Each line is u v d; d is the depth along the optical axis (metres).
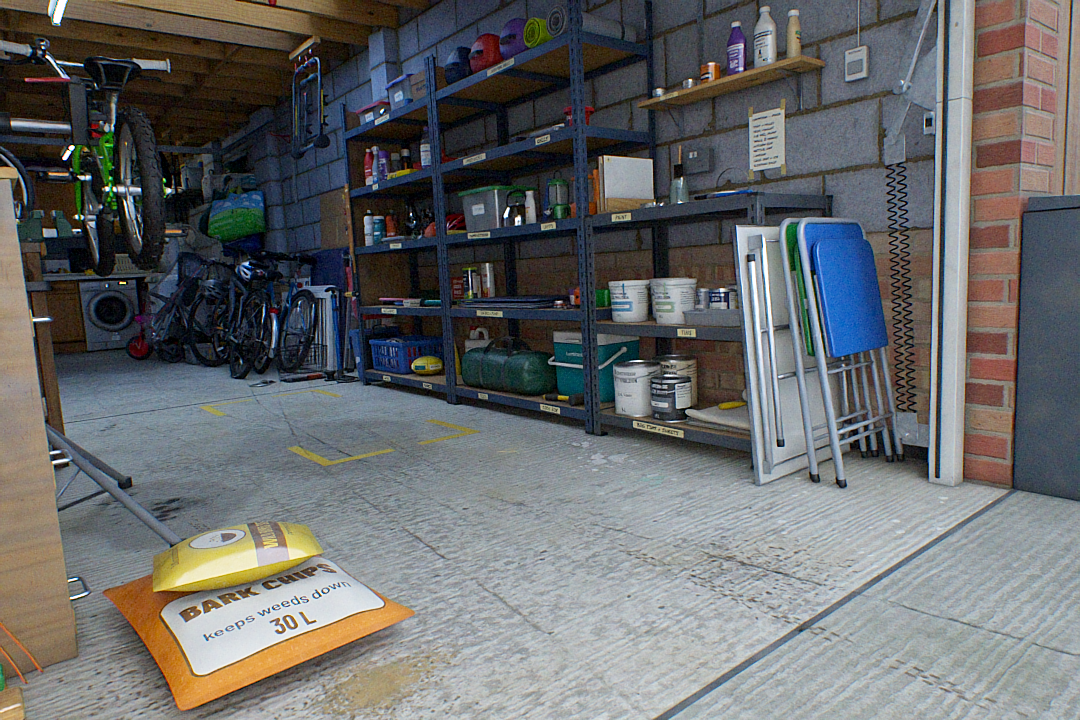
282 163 6.553
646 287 2.773
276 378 5.213
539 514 2.010
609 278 3.390
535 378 3.326
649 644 1.291
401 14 4.647
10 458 1.266
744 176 2.745
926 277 2.268
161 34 4.871
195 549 1.337
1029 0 1.853
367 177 4.451
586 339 2.896
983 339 2.013
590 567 1.636
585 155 2.814
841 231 2.251
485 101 3.789
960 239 1.970
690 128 2.917
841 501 1.988
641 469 2.401
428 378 4.112
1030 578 1.470
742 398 2.876
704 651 1.258
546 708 1.118
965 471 2.092
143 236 1.646
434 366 4.173
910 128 2.252
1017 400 1.978
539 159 3.566
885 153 2.122
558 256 3.662
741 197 2.247
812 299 2.100
